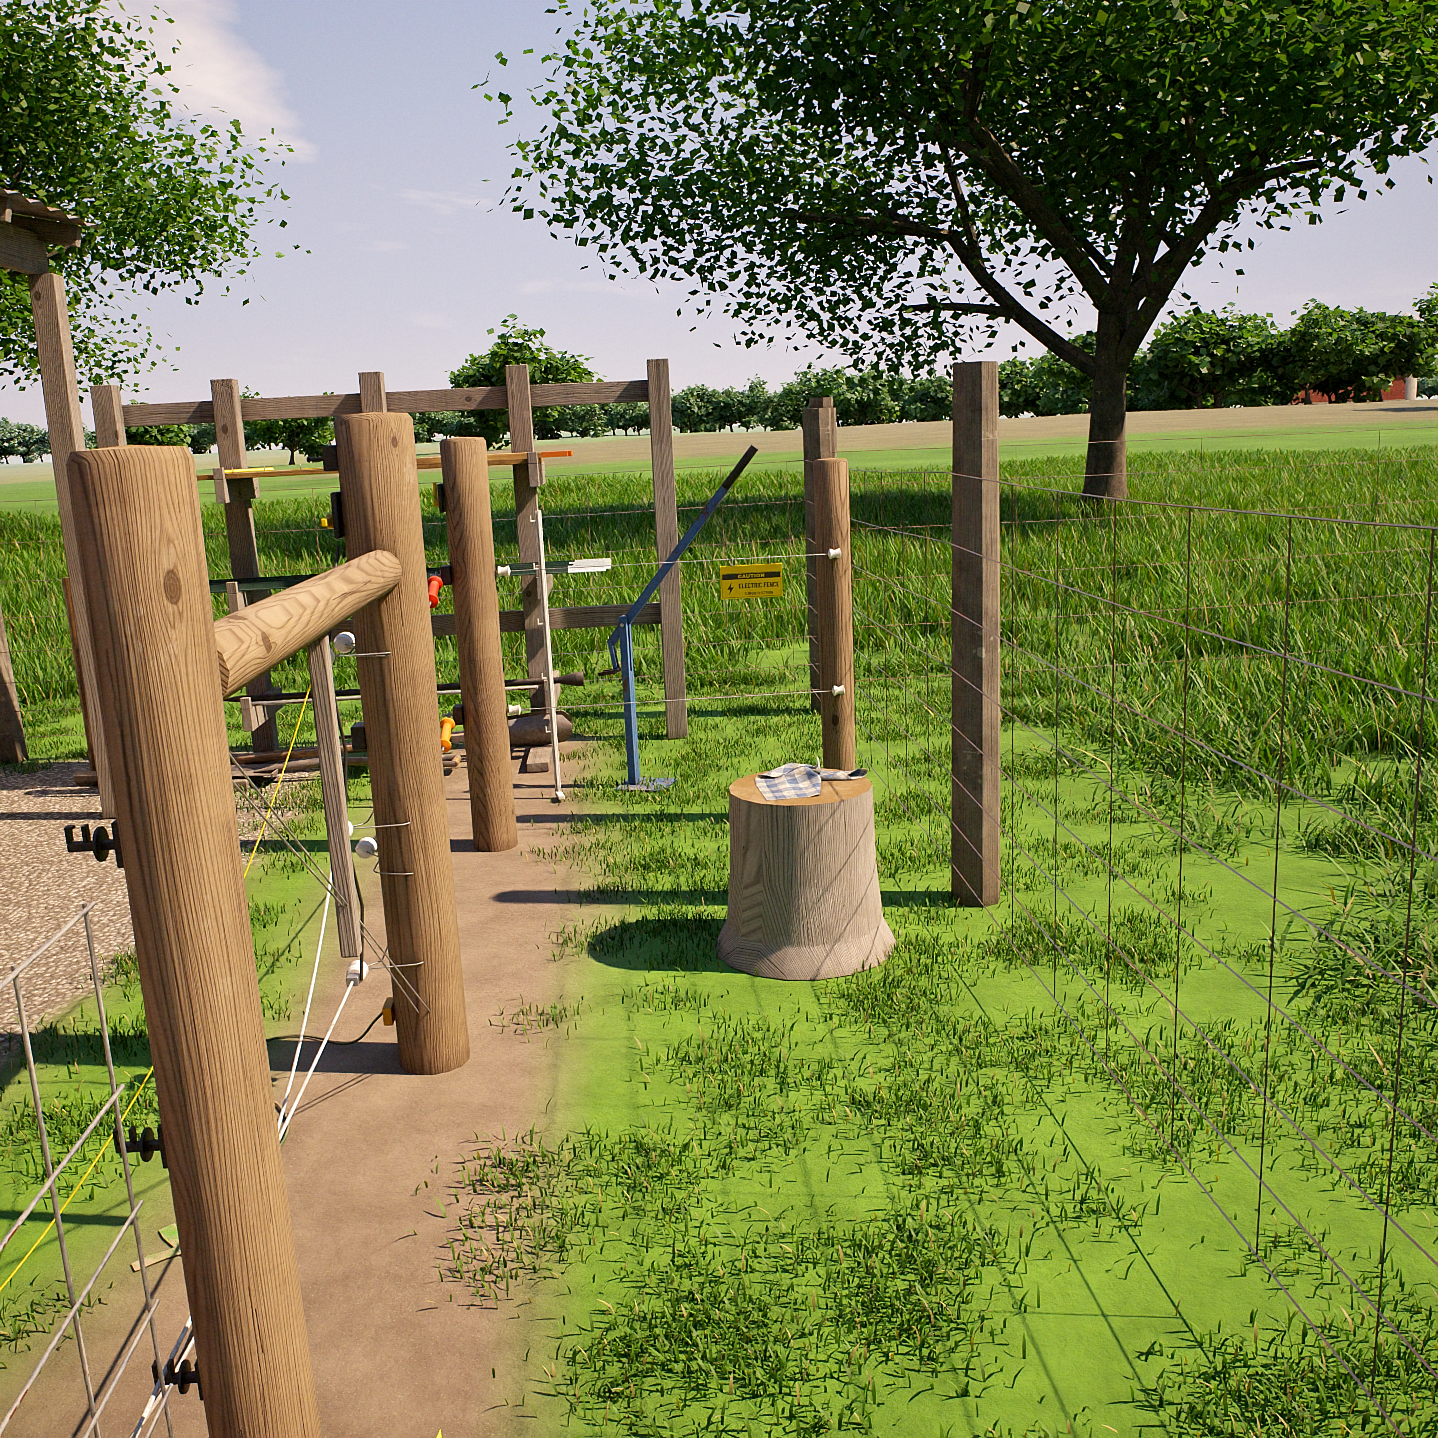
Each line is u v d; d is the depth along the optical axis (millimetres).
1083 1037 2566
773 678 7008
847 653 4339
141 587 1275
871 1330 1876
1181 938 3285
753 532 14394
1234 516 13878
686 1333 1876
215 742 1348
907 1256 2075
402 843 2662
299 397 5451
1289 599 8800
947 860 3958
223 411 5351
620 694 6839
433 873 2693
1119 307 15486
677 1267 2065
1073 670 6611
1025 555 10178
